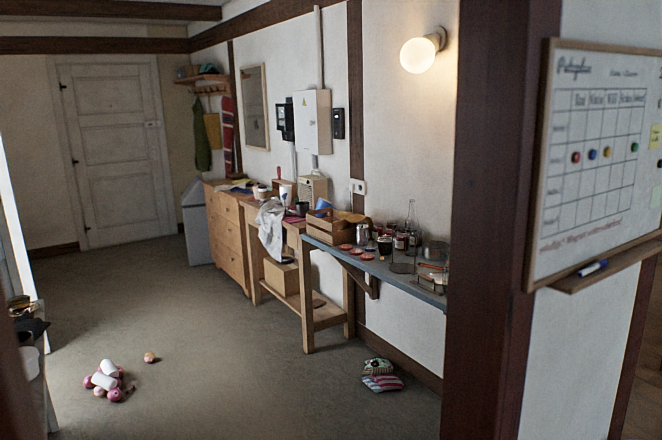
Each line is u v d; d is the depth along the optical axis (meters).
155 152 5.079
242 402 2.382
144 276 4.139
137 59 4.758
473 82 1.060
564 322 1.276
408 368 2.559
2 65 4.126
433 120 2.066
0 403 0.529
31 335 1.442
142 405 2.369
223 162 4.685
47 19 4.158
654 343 2.763
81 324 3.261
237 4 3.705
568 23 0.984
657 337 2.828
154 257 4.634
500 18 0.966
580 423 1.516
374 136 2.459
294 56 3.048
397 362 2.642
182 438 2.128
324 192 2.902
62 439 2.122
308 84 2.956
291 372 2.635
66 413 2.308
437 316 2.276
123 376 2.627
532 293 1.139
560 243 1.142
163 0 3.671
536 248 1.069
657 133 1.328
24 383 0.672
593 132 1.117
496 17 0.974
